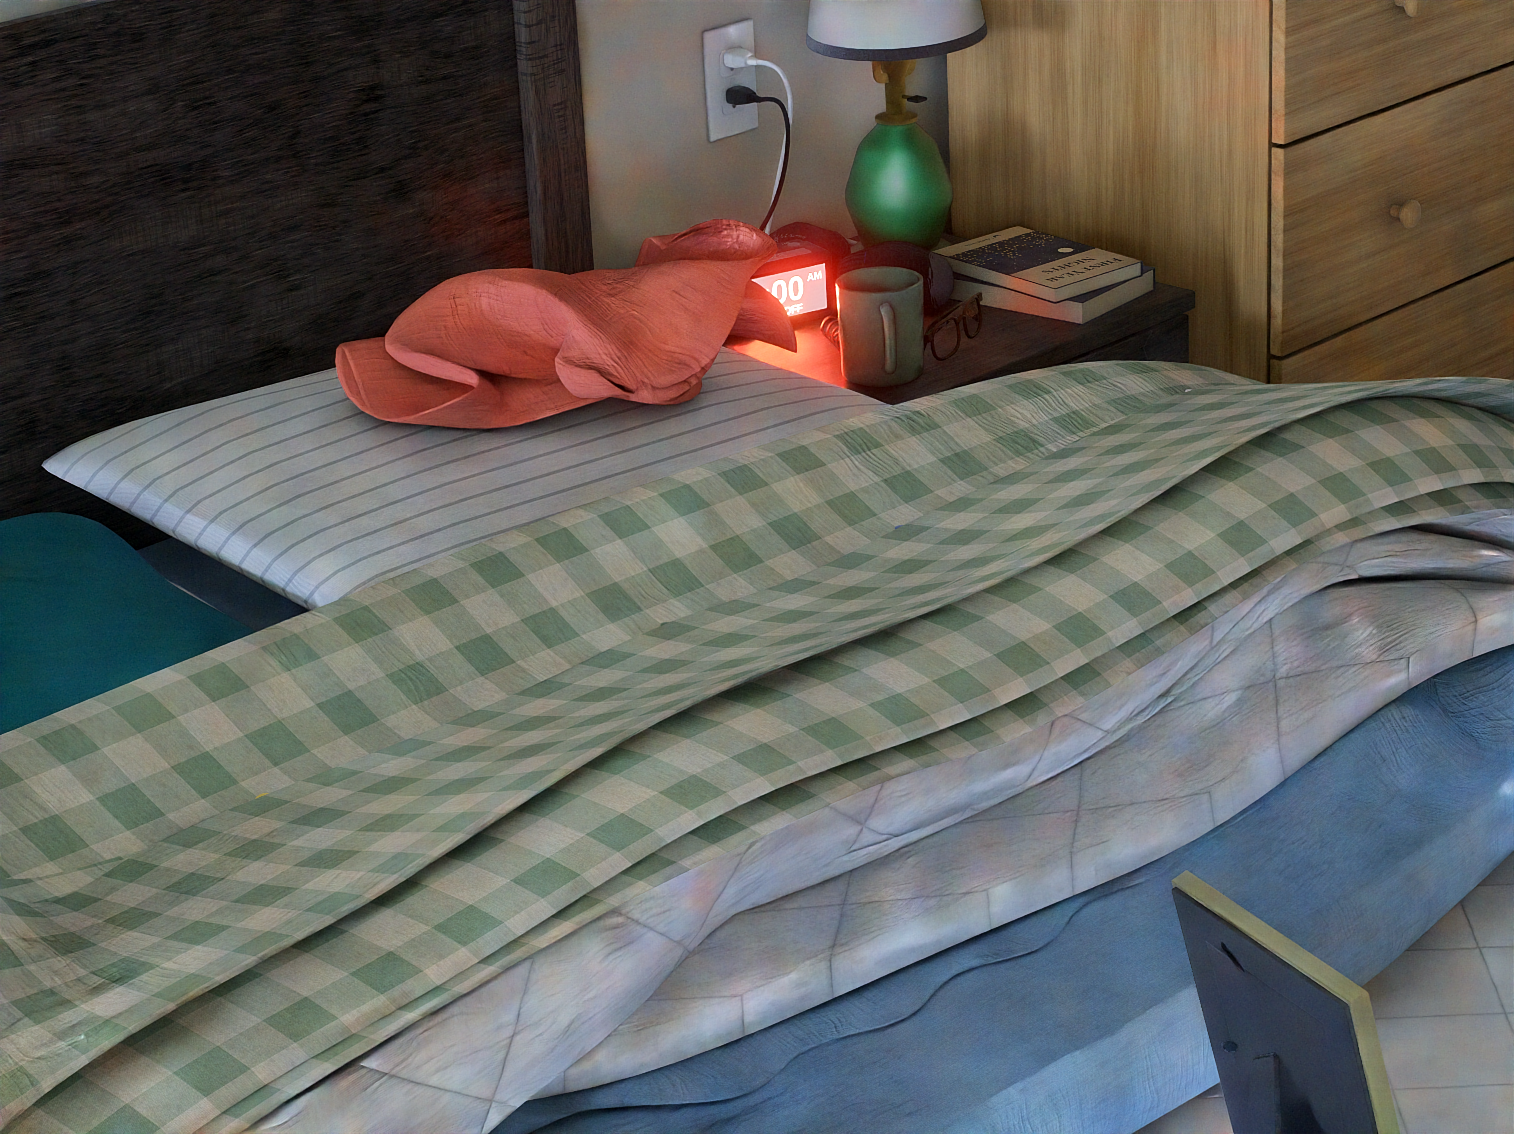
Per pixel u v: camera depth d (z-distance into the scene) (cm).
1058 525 241.2
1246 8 341.7
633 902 199.5
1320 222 351.5
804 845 214.6
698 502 250.5
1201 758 238.6
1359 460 249.7
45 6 292.7
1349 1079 180.6
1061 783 239.1
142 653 249.1
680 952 204.8
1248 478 244.0
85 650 249.1
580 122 330.0
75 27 288.9
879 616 227.2
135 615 257.0
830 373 327.7
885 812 219.7
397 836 201.0
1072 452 261.9
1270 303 351.3
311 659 227.1
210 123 301.1
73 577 264.5
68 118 290.5
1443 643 245.8
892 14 341.9
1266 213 347.8
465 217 324.6
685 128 350.0
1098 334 336.2
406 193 318.8
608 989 197.5
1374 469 249.4
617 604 240.0
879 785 219.8
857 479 258.1
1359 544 255.9
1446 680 254.7
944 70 376.0
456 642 232.3
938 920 222.2
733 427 291.4
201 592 287.7
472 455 281.1
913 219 353.0
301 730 222.1
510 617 235.7
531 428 286.5
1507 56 368.8
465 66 320.2
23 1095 175.1
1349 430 253.2
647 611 240.4
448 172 321.8
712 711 212.1
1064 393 272.6
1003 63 367.0
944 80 376.3
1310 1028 182.0
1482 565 264.1
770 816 204.0
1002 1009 217.3
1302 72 343.2
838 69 364.0
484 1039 190.0
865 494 257.0
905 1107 206.9
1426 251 366.6
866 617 229.1
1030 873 225.9
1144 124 355.7
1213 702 244.1
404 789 211.8
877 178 352.4
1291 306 351.4
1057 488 252.1
